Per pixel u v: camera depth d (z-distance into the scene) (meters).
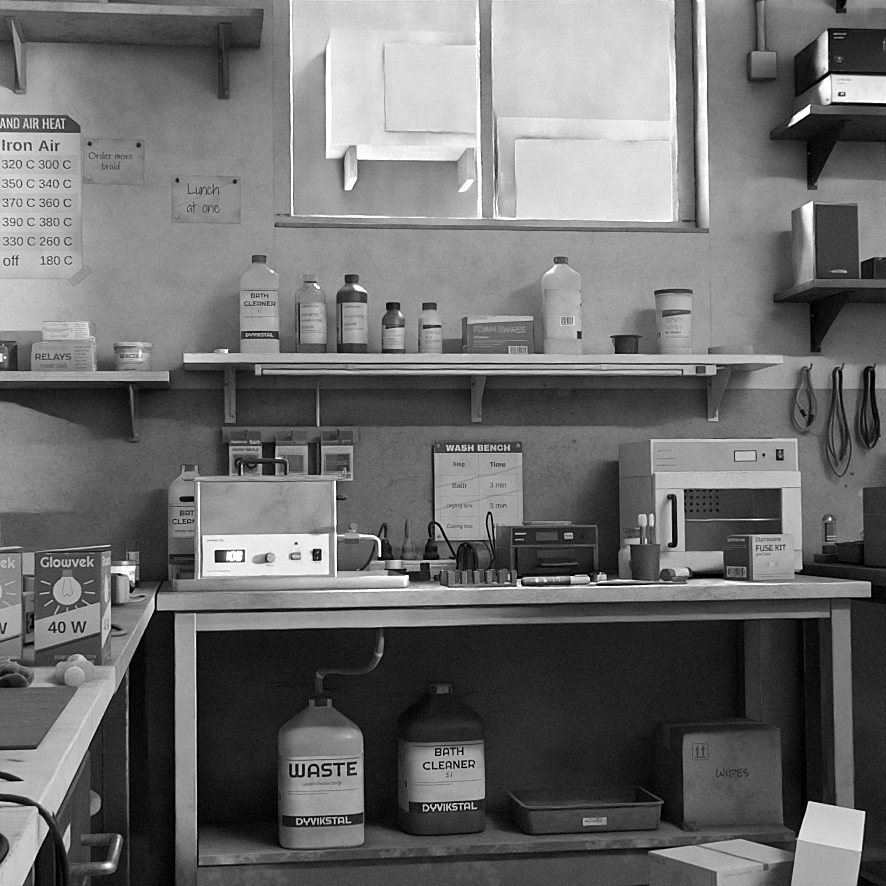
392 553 3.765
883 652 3.921
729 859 2.866
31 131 3.691
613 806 3.479
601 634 3.826
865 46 3.718
